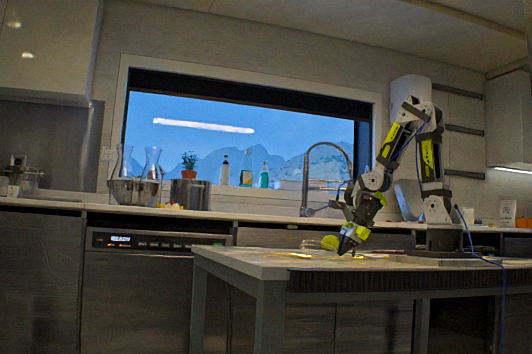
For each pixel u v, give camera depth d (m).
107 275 1.680
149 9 2.482
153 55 2.467
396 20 2.539
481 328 2.293
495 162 3.064
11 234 1.564
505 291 0.960
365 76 2.887
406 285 0.911
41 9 1.974
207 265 1.413
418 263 1.062
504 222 2.687
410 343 2.047
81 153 2.294
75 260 1.630
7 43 1.912
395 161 1.299
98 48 2.373
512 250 2.306
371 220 1.289
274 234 1.887
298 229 1.960
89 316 1.643
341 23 2.637
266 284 0.859
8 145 2.178
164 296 1.741
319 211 2.675
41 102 2.231
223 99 2.613
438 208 1.118
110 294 1.677
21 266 1.565
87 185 2.290
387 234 2.058
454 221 1.112
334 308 1.940
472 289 1.016
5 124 2.181
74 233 1.639
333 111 2.836
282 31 2.731
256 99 2.681
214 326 1.790
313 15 2.558
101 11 2.279
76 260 1.631
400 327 2.037
